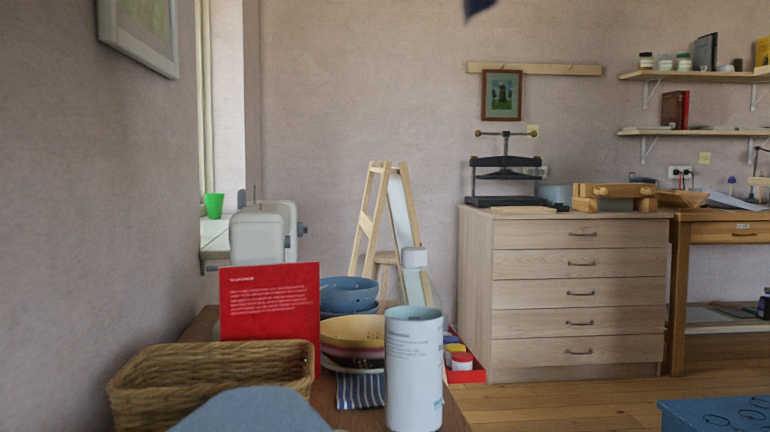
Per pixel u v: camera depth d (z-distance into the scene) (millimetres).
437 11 3324
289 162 3300
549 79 3438
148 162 1087
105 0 827
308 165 3314
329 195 3343
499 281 2779
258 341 897
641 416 2495
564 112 3466
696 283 3669
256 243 1061
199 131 2456
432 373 751
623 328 2878
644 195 2889
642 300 2877
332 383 981
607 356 2881
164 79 1206
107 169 874
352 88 3305
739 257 3688
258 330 954
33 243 645
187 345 884
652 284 2876
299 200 3325
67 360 730
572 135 3485
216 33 2477
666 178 3581
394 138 3359
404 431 752
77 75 767
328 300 1414
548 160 3481
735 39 3555
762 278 3721
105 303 862
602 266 2836
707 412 1547
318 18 3248
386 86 3327
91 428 806
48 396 678
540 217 2763
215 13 2469
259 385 725
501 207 2876
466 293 3263
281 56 3243
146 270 1070
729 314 3282
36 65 655
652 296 2881
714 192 3195
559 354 2850
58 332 705
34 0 651
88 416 795
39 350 657
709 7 3516
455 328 3486
